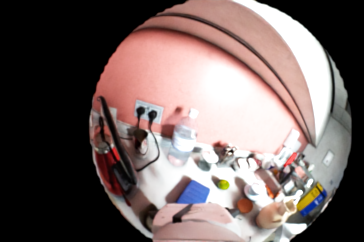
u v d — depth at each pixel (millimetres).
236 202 338
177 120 440
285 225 211
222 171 510
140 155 285
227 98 480
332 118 1202
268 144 845
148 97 330
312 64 161
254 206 336
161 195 225
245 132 643
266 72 377
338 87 402
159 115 383
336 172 681
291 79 284
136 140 259
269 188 483
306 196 1116
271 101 598
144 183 221
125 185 120
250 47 236
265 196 423
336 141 993
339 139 890
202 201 260
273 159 1048
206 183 384
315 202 764
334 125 1123
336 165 782
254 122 630
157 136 417
